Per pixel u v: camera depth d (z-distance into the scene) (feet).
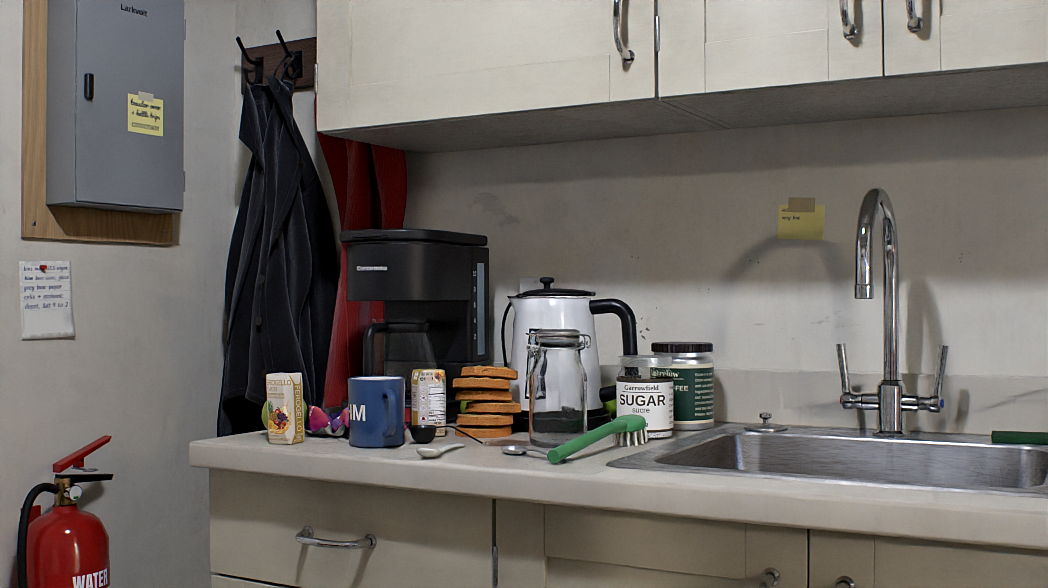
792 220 5.785
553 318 5.574
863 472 5.134
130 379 6.917
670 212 6.128
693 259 6.062
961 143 5.367
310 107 7.399
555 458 4.448
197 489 7.416
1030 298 5.214
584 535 4.302
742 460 5.395
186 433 7.333
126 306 6.892
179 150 6.893
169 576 7.186
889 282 5.206
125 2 6.505
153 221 7.047
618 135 6.177
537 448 4.946
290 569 5.045
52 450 6.396
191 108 7.379
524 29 5.403
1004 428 5.213
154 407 7.090
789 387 5.733
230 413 7.113
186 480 7.329
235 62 7.739
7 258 6.137
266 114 7.268
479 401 5.487
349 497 4.872
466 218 6.788
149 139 6.677
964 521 3.496
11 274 6.160
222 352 7.634
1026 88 4.740
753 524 3.965
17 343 6.193
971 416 5.288
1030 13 4.247
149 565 7.037
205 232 7.495
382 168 6.797
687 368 5.533
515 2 5.427
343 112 5.926
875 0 4.544
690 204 6.069
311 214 7.318
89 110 6.280
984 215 5.316
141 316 6.999
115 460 6.806
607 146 6.316
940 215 5.418
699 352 5.557
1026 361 5.223
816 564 3.852
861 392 5.550
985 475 4.868
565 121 5.678
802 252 5.763
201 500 7.448
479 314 6.233
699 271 6.045
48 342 6.378
